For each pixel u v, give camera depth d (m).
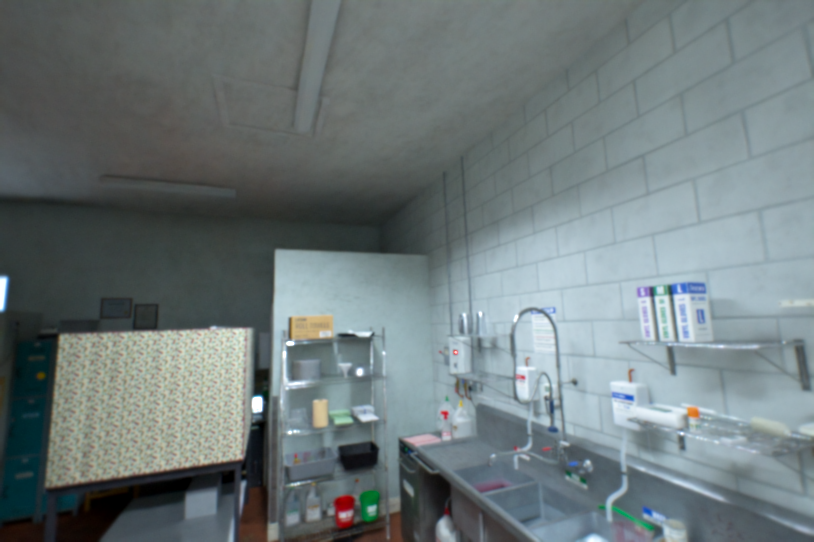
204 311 4.809
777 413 1.318
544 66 2.260
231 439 2.604
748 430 1.333
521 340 2.629
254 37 1.963
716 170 1.514
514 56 2.166
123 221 4.616
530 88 2.472
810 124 1.254
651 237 1.762
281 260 3.549
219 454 2.567
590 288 2.084
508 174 2.811
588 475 1.997
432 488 2.846
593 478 1.967
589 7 1.840
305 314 3.562
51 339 3.840
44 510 3.640
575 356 2.175
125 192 4.086
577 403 2.153
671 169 1.680
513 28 1.958
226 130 2.874
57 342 3.855
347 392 3.606
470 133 3.040
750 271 1.400
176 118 2.690
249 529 3.373
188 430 2.521
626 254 1.881
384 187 4.184
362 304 3.785
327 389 3.541
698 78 1.584
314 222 5.508
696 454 1.560
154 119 2.694
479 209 3.181
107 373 2.409
